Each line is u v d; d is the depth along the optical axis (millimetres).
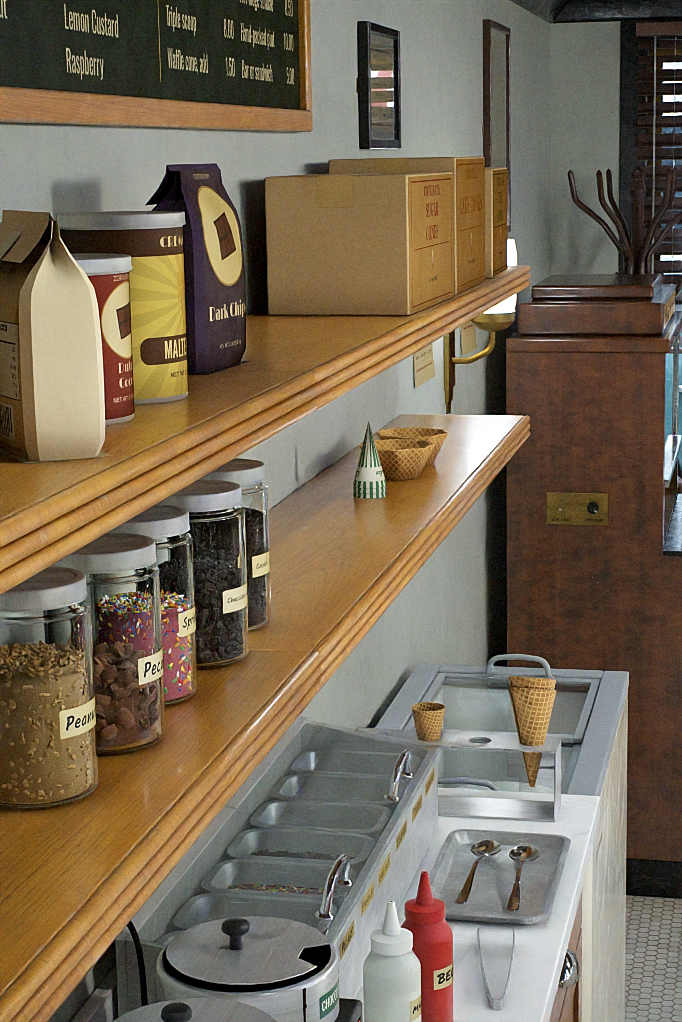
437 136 3953
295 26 2687
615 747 3330
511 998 2154
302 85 2720
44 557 1148
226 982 1746
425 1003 2026
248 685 1771
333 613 2044
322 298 2465
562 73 5965
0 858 1343
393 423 3479
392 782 2444
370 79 3176
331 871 2090
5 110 1642
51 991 1173
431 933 2018
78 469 1281
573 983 2494
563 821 2719
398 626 3643
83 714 1445
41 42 1750
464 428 3399
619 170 5982
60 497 1180
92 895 1276
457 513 2725
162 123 2070
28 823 1413
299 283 2468
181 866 2147
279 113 2565
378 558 2318
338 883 2162
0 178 1700
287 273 2470
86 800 1461
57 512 1166
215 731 1631
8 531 1092
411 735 2787
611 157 5980
